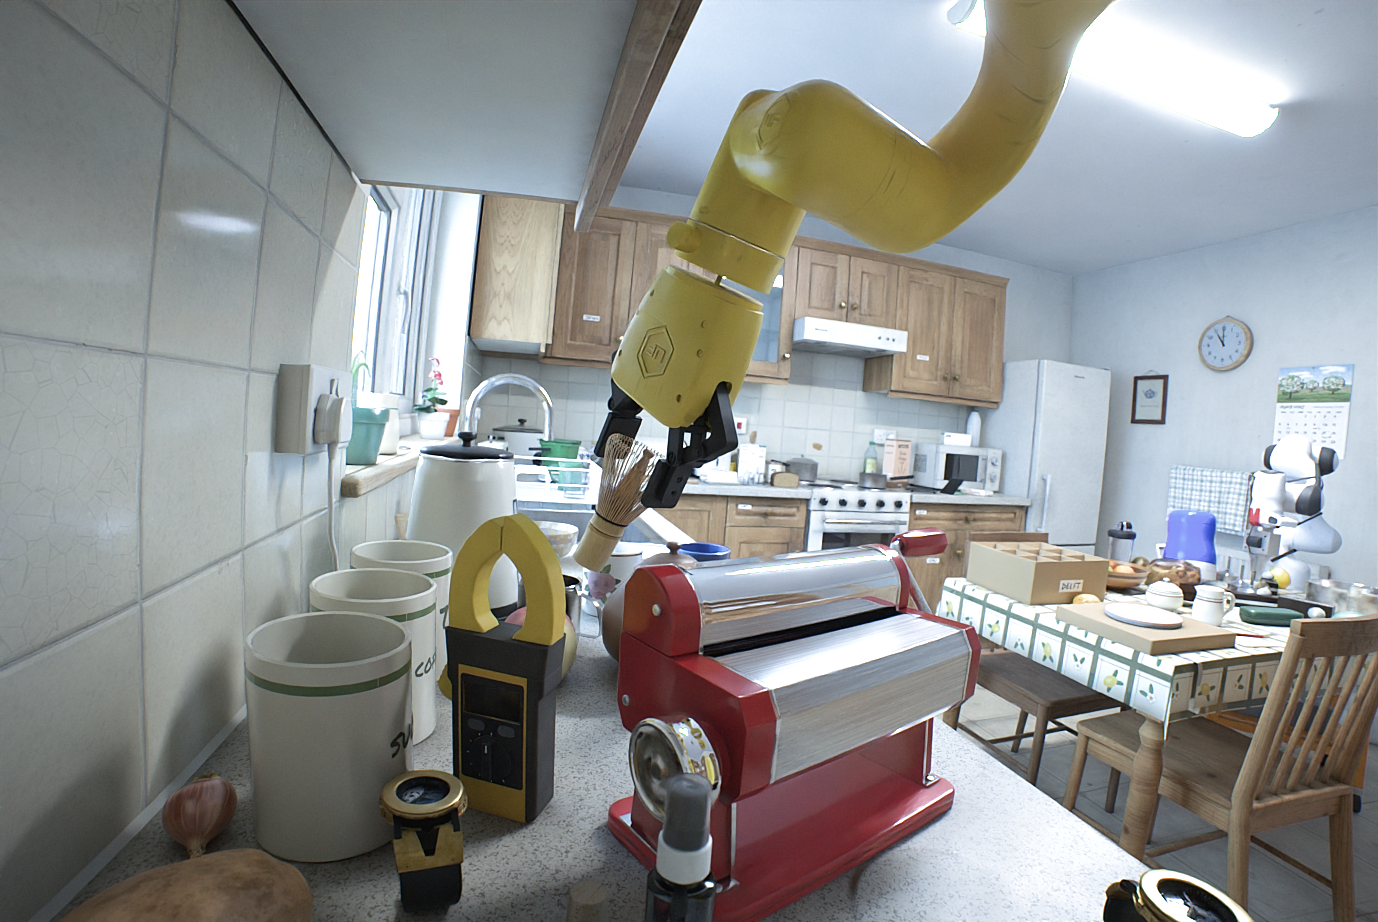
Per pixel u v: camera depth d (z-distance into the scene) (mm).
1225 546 2916
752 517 2937
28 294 236
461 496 719
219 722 423
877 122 333
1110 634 1331
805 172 332
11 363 230
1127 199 2698
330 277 651
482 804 388
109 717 299
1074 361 4077
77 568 273
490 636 385
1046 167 2511
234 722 444
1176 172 2351
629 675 373
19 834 248
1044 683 1800
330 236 633
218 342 408
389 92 483
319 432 553
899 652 374
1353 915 1216
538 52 424
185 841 304
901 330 3399
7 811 241
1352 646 1103
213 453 413
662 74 452
